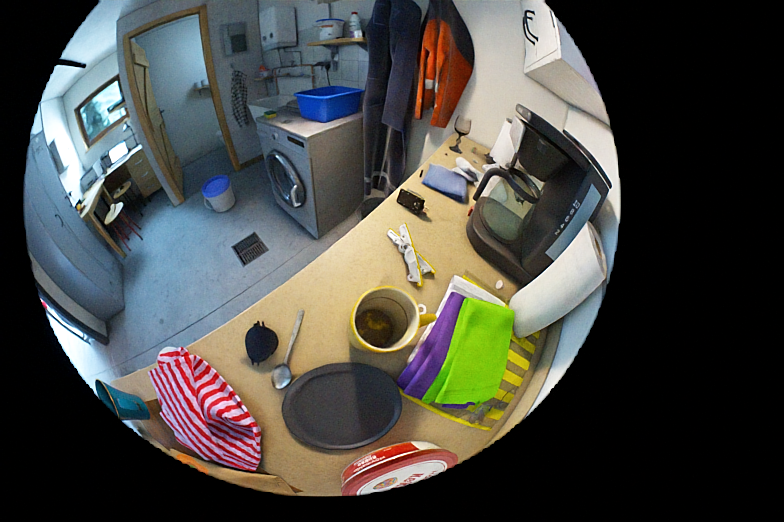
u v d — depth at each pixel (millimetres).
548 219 163
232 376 170
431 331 200
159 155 1425
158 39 1146
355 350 210
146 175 1732
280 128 998
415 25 531
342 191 1321
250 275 1221
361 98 1146
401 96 793
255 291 1130
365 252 338
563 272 78
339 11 804
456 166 547
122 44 473
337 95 891
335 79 1205
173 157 2059
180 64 1669
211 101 2374
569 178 104
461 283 248
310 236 1470
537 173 168
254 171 2222
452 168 537
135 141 1673
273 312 260
